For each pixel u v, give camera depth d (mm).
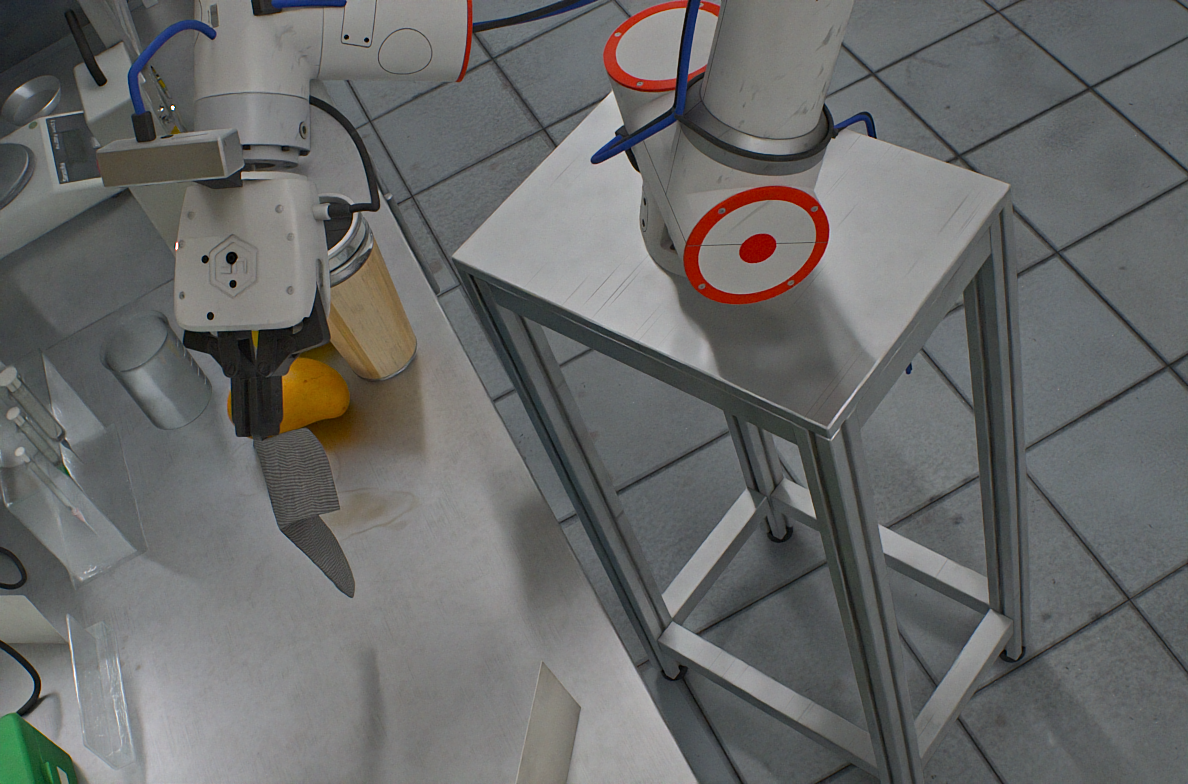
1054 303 2282
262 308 926
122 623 1215
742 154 1023
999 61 2662
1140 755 1797
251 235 926
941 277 1219
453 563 1161
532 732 971
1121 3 2676
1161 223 2322
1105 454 2088
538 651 1089
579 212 1386
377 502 1221
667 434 2333
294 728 1104
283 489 959
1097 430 2117
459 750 1054
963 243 1234
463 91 3037
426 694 1092
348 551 1197
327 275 956
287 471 959
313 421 1277
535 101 2949
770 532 2143
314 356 1350
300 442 976
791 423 1194
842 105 2698
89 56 1205
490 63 3073
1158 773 1775
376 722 1088
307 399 1258
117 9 1400
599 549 1796
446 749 1058
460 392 1272
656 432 2341
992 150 2525
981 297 1365
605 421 2384
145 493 1302
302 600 1178
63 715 1170
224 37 913
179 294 945
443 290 2677
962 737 1886
